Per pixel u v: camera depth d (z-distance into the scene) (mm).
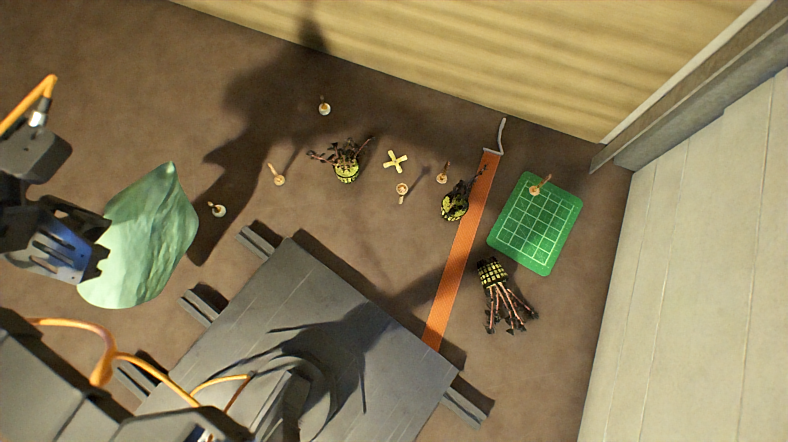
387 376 648
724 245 486
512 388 682
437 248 750
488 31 658
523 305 723
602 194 790
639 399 547
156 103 824
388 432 625
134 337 691
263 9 809
